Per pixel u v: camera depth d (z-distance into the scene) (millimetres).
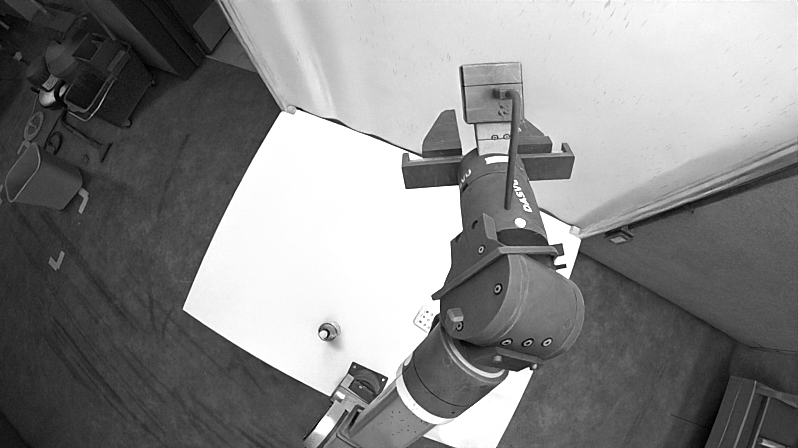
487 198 214
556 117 444
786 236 569
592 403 1388
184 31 1500
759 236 644
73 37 1275
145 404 1363
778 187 480
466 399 186
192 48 1628
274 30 508
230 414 1375
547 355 178
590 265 1521
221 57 1754
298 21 471
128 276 1496
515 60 379
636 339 1446
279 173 786
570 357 1436
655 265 1206
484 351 169
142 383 1386
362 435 241
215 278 737
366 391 570
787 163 227
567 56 325
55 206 1494
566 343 172
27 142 1679
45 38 1903
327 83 650
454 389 183
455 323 169
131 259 1515
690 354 1420
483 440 669
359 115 721
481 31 359
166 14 1321
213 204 1574
